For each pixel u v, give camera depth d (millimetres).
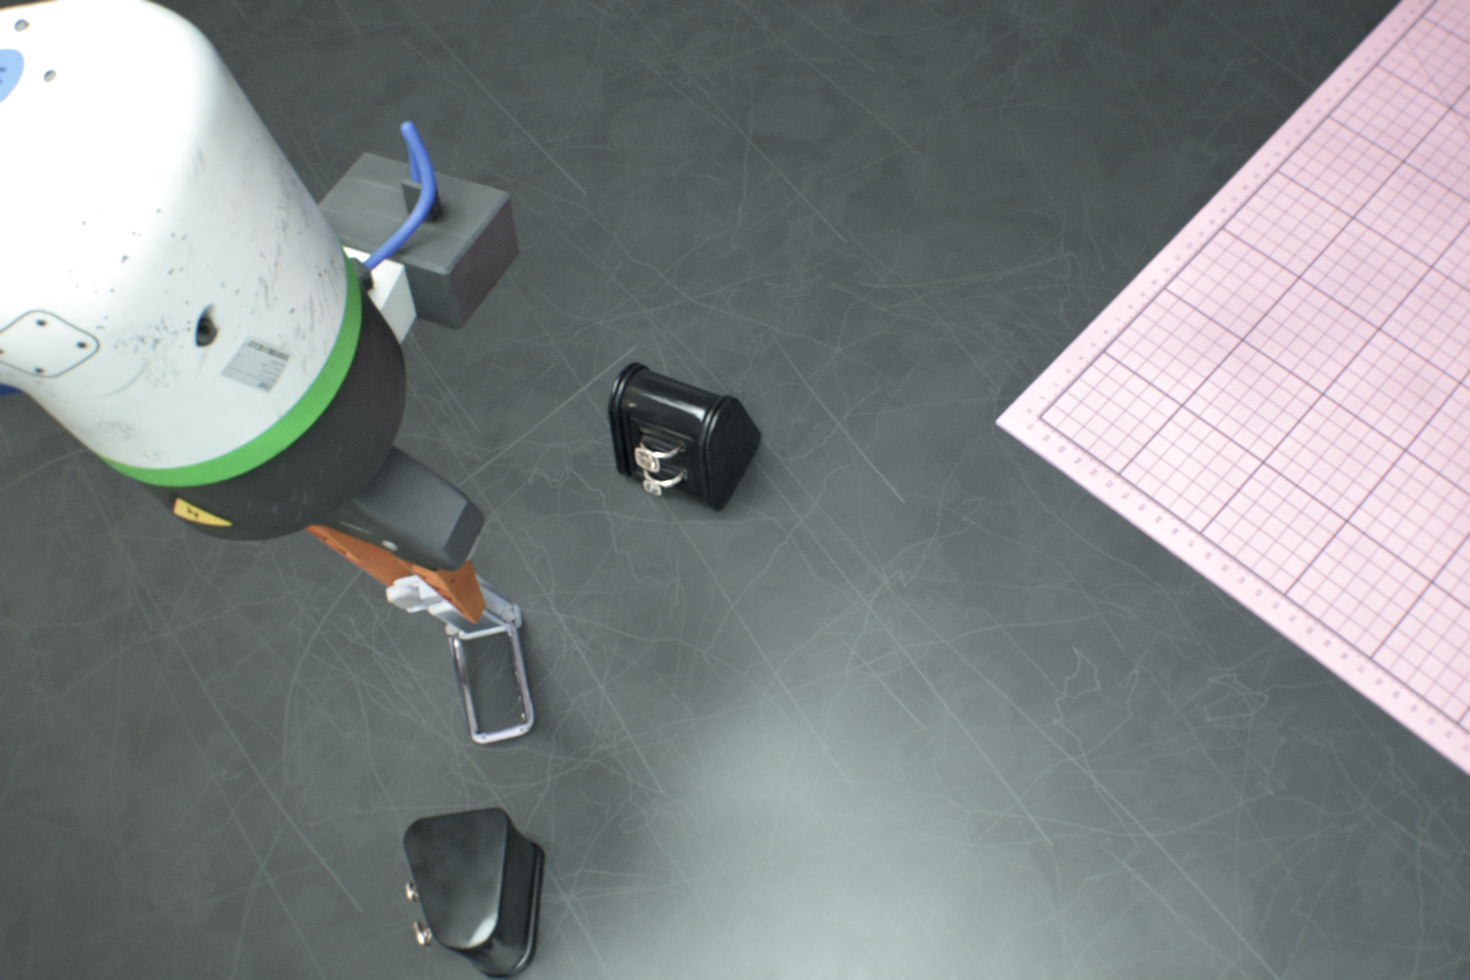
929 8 981
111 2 415
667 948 739
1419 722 728
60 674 859
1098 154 910
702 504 845
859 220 914
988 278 882
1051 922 717
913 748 766
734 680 797
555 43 1017
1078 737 755
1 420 951
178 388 456
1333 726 737
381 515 598
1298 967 689
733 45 991
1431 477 783
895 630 796
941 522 819
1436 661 740
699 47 995
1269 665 756
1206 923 705
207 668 846
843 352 875
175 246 417
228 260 438
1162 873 719
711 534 836
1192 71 928
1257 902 705
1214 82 921
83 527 903
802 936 732
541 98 996
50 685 857
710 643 808
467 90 1010
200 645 854
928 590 803
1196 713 751
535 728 801
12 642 874
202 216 421
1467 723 723
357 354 523
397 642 836
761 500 841
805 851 751
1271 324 838
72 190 394
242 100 444
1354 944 689
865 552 818
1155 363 838
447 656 827
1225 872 714
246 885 785
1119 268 872
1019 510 815
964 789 753
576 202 952
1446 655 740
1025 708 766
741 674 798
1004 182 910
